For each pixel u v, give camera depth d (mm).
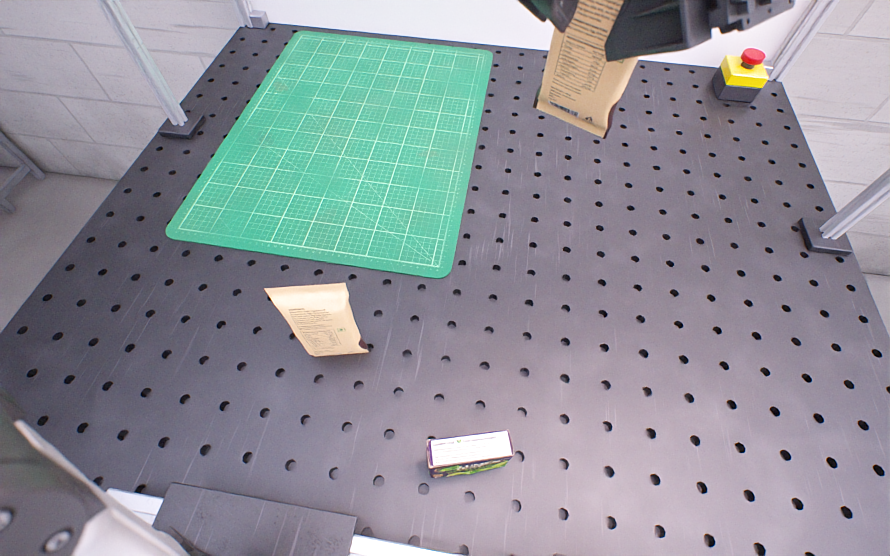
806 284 639
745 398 546
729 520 474
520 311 609
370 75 897
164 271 637
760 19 234
